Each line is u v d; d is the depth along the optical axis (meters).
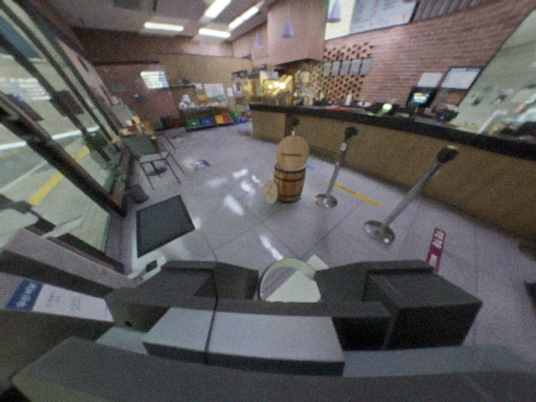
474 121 4.407
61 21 2.683
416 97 1.661
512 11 1.469
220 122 5.616
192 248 1.264
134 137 1.547
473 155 1.280
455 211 1.562
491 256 1.089
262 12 3.533
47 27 1.922
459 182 1.463
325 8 2.748
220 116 5.484
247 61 5.231
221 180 2.217
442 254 1.140
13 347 0.286
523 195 1.108
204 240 1.331
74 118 1.551
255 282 0.118
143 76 4.604
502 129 1.244
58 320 0.326
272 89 3.172
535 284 0.849
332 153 2.949
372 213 1.568
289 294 0.327
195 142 4.039
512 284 0.899
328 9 2.798
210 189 2.022
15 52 1.101
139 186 1.803
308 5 2.620
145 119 5.379
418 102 1.677
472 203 1.442
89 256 0.851
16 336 0.278
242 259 1.175
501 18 1.521
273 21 3.350
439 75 2.159
